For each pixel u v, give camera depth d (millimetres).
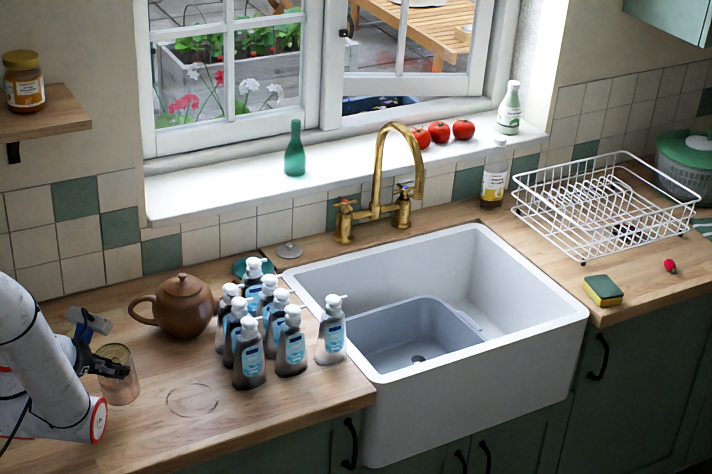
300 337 2105
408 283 2707
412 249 2650
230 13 2439
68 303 2316
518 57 2913
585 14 2729
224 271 2467
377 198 2595
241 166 2587
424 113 2872
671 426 2952
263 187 2499
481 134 2839
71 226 2255
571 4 2684
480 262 2751
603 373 2520
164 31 2388
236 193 2465
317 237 2618
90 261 2327
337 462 2235
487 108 2986
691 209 2730
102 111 2157
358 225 2683
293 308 2066
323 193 2575
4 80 1903
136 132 2224
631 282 2537
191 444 1949
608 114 2974
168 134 2514
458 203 2819
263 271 2469
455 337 2581
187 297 2170
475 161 2793
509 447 2571
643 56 2931
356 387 2124
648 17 2703
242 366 2060
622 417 2782
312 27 2566
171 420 2004
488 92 2985
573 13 2705
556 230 2736
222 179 2522
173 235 2407
